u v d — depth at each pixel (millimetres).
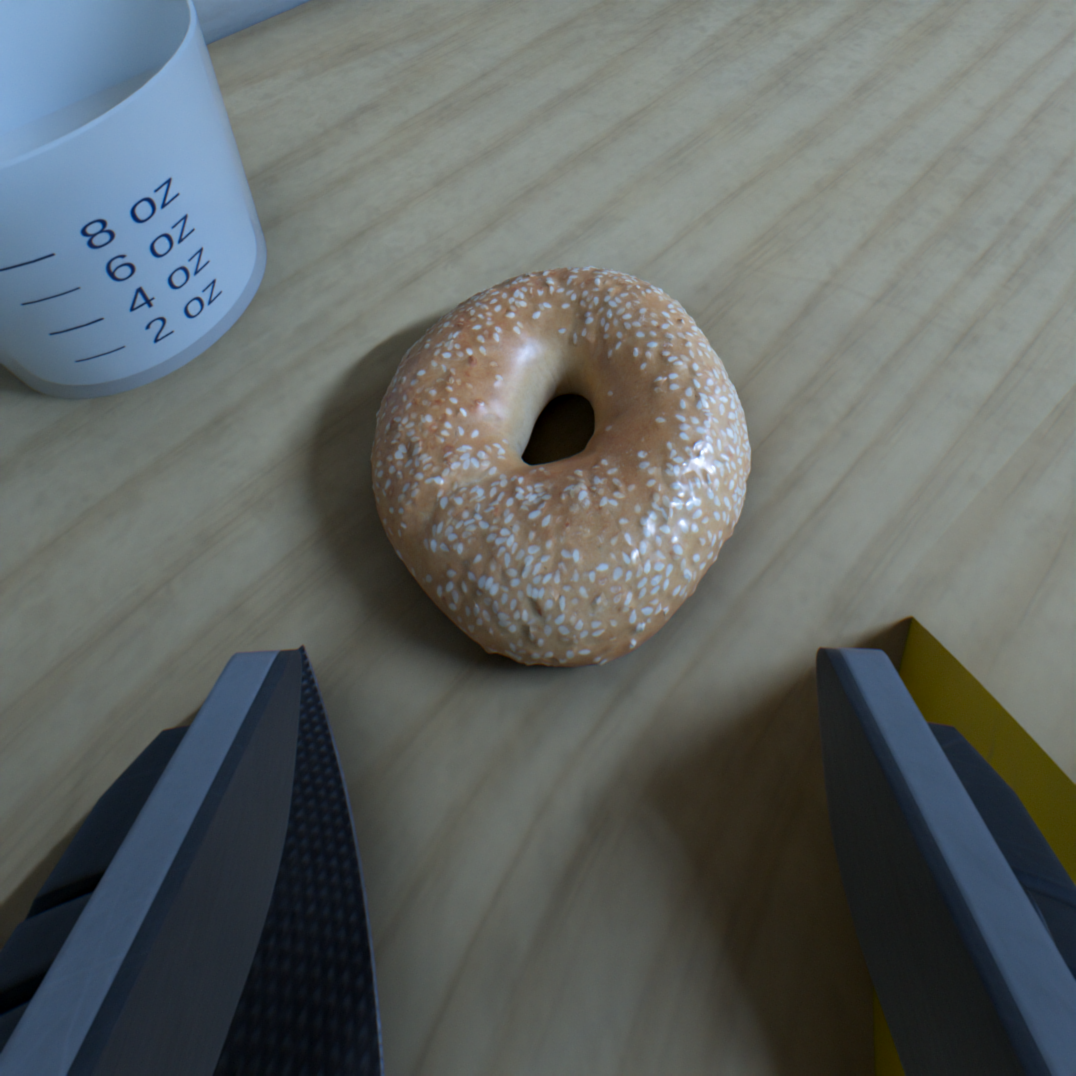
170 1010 74
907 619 159
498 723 152
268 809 88
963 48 306
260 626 169
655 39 332
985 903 71
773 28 330
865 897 87
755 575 168
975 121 273
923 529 172
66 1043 66
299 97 323
